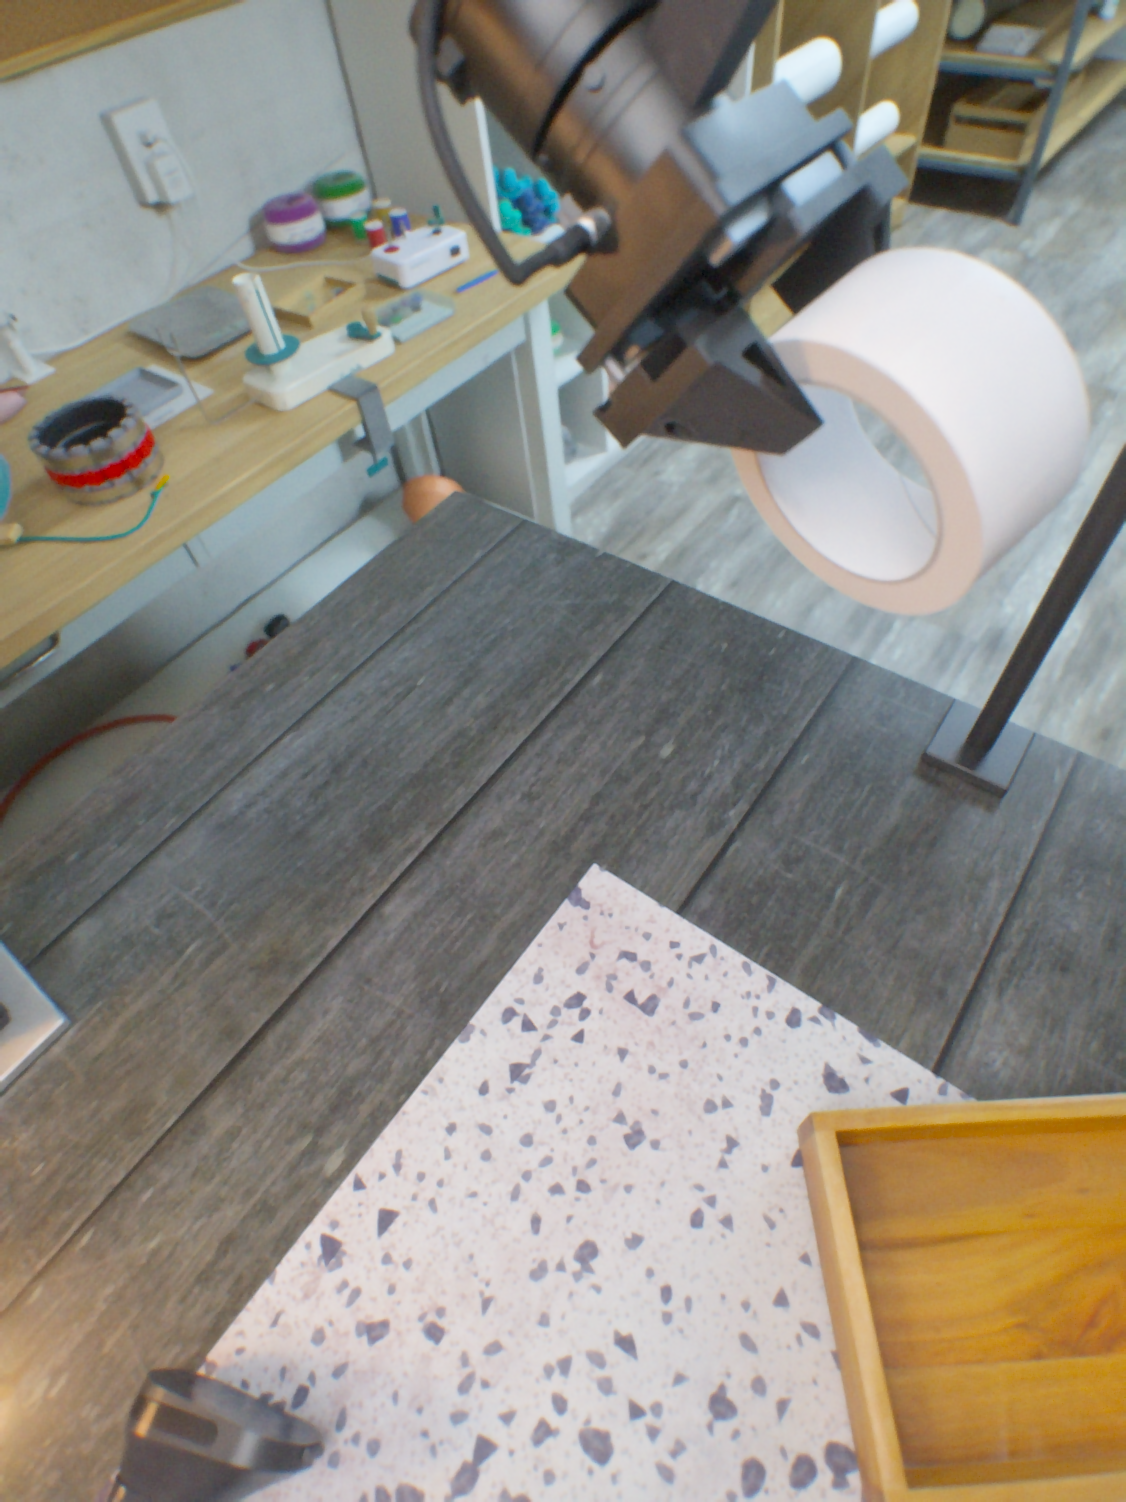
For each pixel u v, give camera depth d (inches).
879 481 11.92
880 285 8.92
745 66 73.71
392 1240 16.27
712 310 10.25
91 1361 15.47
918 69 107.00
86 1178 17.55
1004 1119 14.79
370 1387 14.83
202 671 66.01
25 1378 15.38
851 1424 13.70
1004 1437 13.29
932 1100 16.94
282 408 43.00
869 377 8.51
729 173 8.34
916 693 23.66
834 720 23.33
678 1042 18.18
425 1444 14.26
